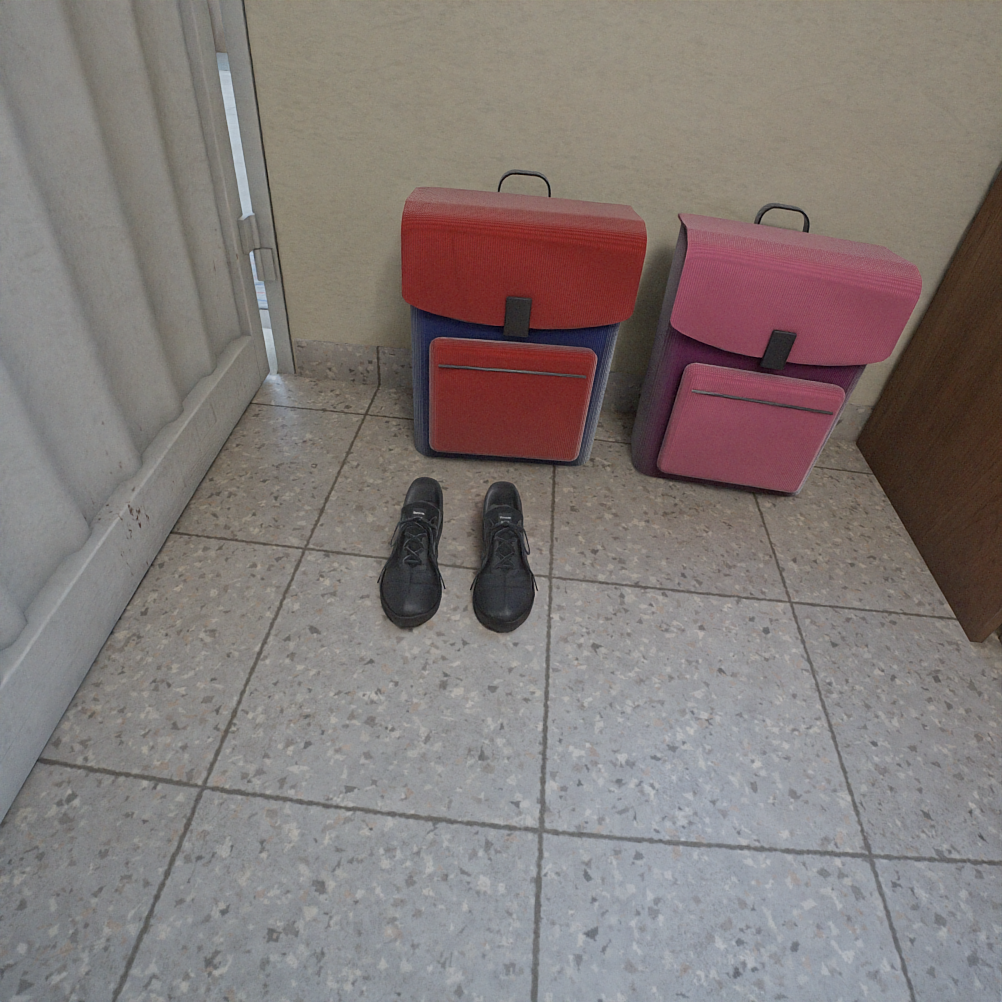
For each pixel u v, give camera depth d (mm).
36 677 499
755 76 692
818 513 867
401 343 977
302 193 828
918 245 804
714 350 748
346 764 542
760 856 507
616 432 976
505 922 457
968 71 664
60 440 545
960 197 757
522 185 802
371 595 691
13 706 473
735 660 663
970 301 760
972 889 493
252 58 718
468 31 686
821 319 690
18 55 443
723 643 679
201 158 736
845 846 517
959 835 529
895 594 757
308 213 846
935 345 826
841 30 652
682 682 637
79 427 571
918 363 862
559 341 759
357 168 801
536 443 828
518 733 580
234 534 743
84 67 505
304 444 888
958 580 737
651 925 462
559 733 583
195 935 430
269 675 603
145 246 651
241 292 874
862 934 464
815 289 669
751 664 660
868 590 758
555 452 838
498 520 711
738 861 503
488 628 670
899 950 456
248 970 418
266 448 874
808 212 791
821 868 502
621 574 746
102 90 546
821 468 953
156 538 689
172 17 634
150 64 616
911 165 738
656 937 456
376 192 821
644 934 457
